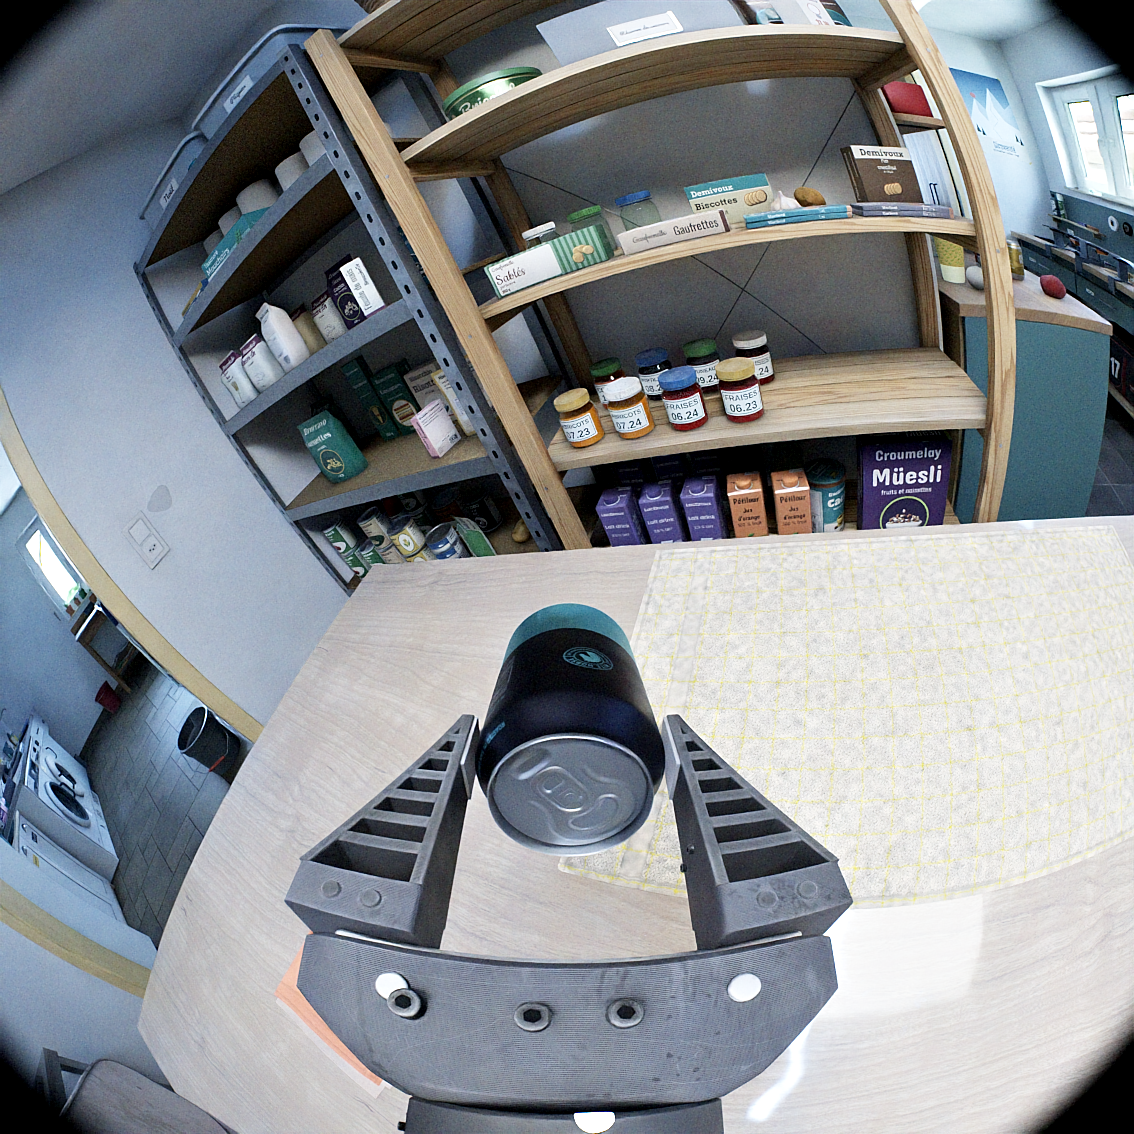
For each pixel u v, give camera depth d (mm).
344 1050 213
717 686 419
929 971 141
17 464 494
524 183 793
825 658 387
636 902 298
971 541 384
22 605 2245
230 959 312
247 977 291
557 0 363
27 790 960
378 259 1017
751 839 86
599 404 1007
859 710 334
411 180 521
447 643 627
